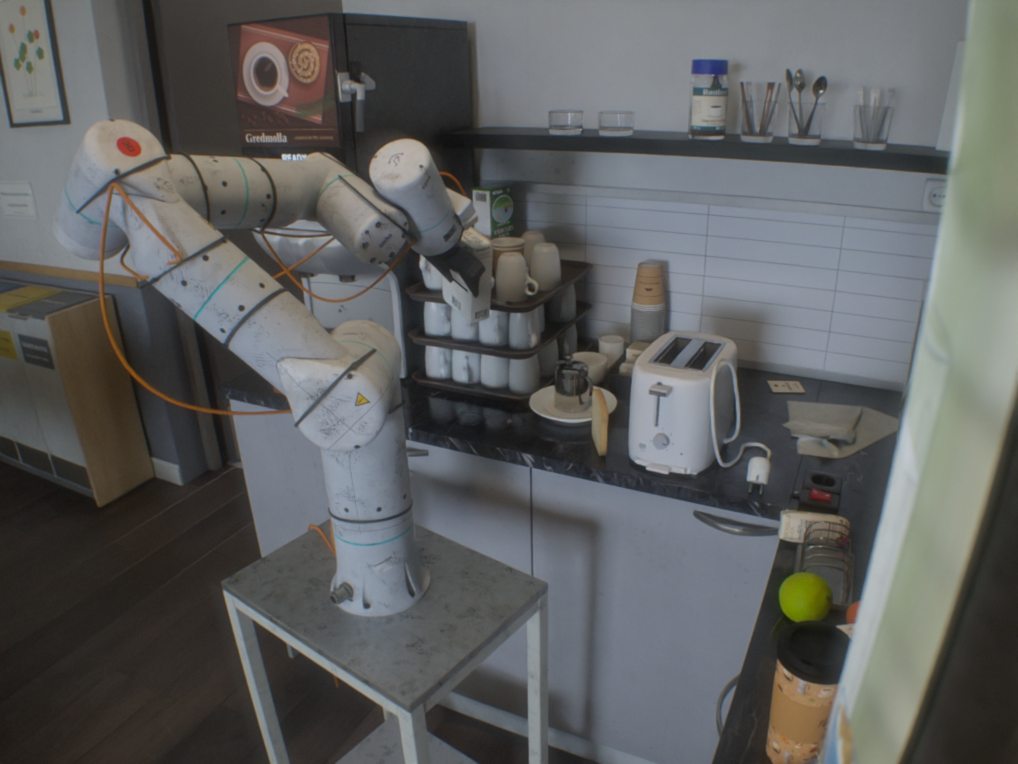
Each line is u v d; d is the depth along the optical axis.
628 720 1.595
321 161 1.175
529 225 1.904
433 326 1.702
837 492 1.190
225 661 2.110
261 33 1.392
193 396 3.018
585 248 1.860
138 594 2.386
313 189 1.142
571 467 1.390
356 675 1.013
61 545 2.636
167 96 2.596
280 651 2.153
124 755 1.782
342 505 1.065
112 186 0.810
